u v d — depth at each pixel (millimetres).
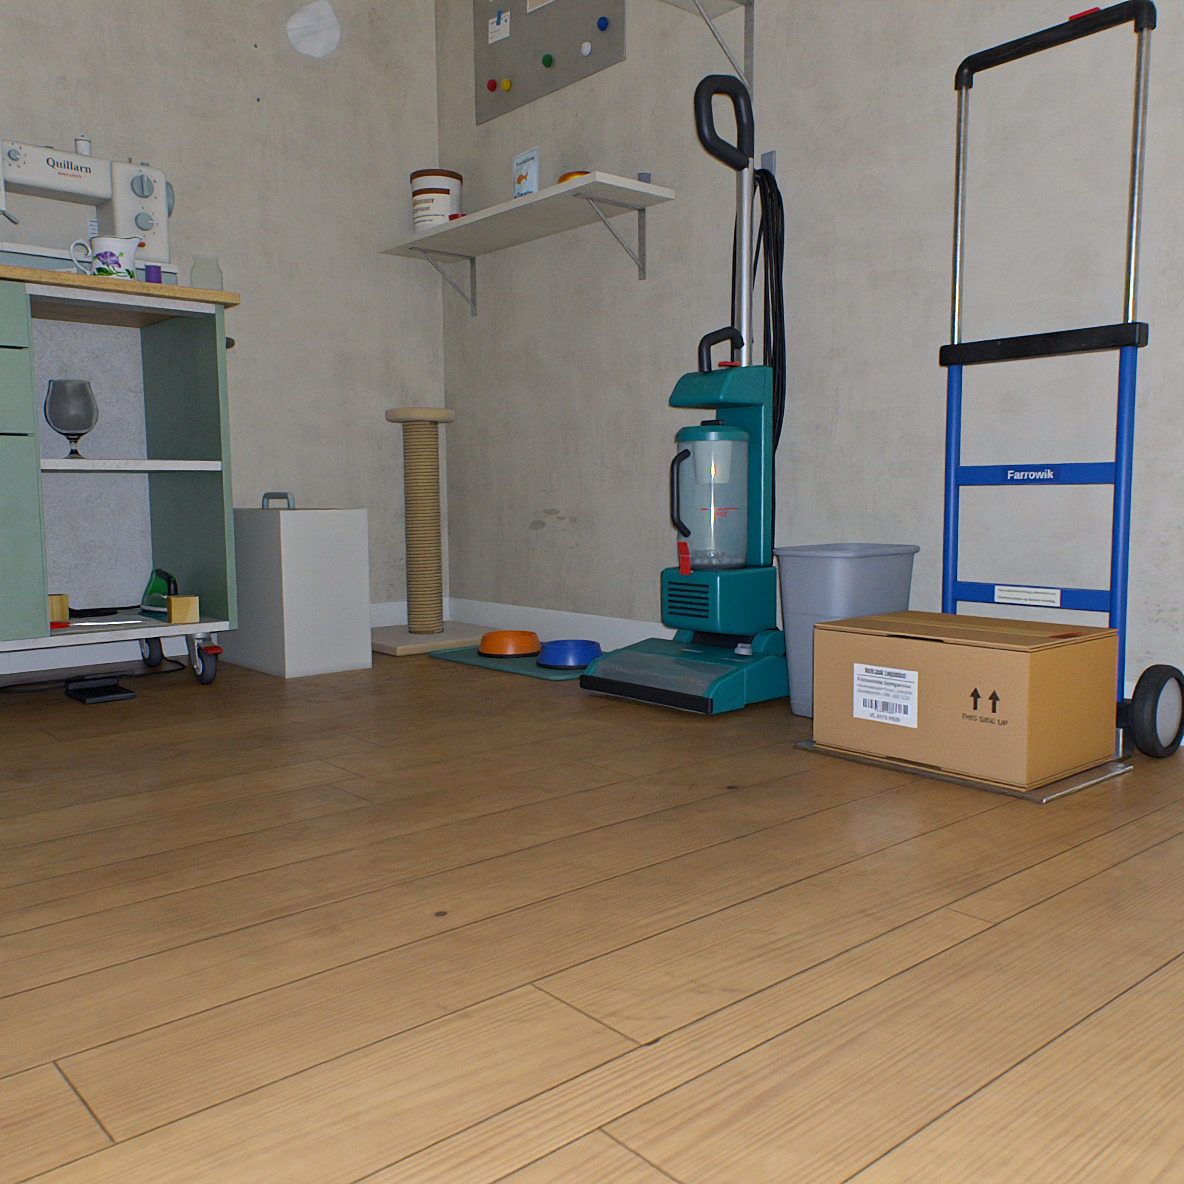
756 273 2147
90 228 2267
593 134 2476
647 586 2442
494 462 2847
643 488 2430
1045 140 1703
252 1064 737
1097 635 1446
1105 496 1668
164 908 1012
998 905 1001
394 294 2881
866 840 1184
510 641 2463
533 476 2727
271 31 2625
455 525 3005
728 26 2161
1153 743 1494
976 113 1785
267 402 2673
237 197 2595
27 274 1874
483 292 2832
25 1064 744
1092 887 1045
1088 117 1653
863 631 1512
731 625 1942
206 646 2155
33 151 2092
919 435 1899
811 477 2079
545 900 1019
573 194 2253
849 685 1530
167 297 2042
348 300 2796
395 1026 785
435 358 2975
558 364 2624
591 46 2455
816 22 2006
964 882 1058
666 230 2324
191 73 2511
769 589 2003
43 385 2305
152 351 2378
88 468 1987
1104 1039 762
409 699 2001
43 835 1234
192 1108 687
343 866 1117
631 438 2448
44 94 2320
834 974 861
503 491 2826
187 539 2305
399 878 1080
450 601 3037
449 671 2305
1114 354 1645
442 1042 761
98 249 2038
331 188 2748
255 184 2621
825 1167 621
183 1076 724
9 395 1878
